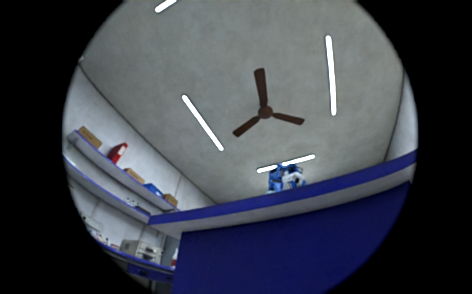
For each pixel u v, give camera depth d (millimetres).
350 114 2428
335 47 1772
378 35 1611
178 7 1499
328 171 3452
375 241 302
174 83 2080
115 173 1918
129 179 2003
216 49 1810
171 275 1649
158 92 2160
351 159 3191
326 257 332
